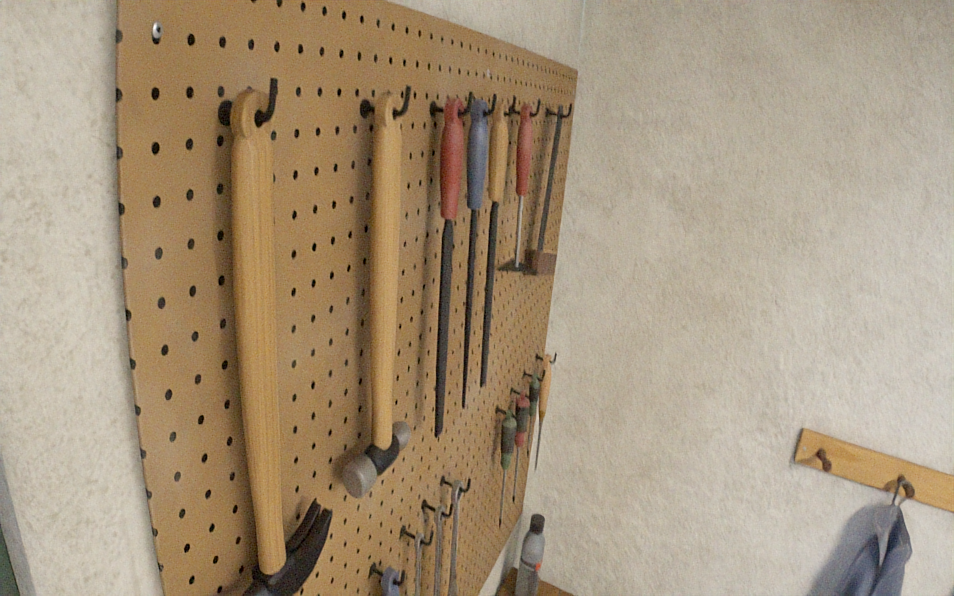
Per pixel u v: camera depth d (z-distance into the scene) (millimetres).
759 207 1097
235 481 387
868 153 969
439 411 640
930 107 890
